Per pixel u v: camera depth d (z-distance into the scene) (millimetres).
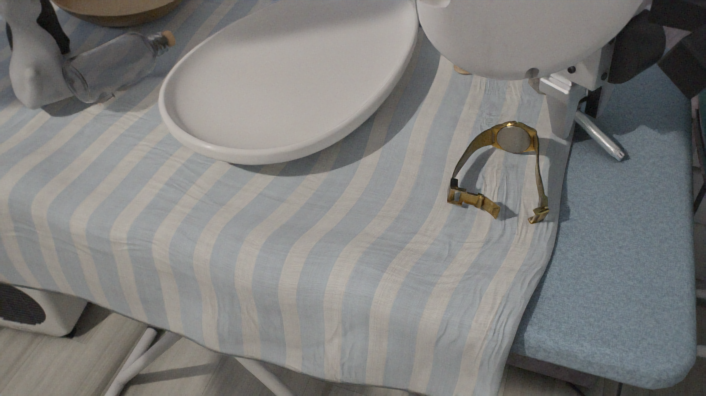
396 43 627
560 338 432
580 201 514
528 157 544
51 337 1424
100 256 508
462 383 486
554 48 280
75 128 564
